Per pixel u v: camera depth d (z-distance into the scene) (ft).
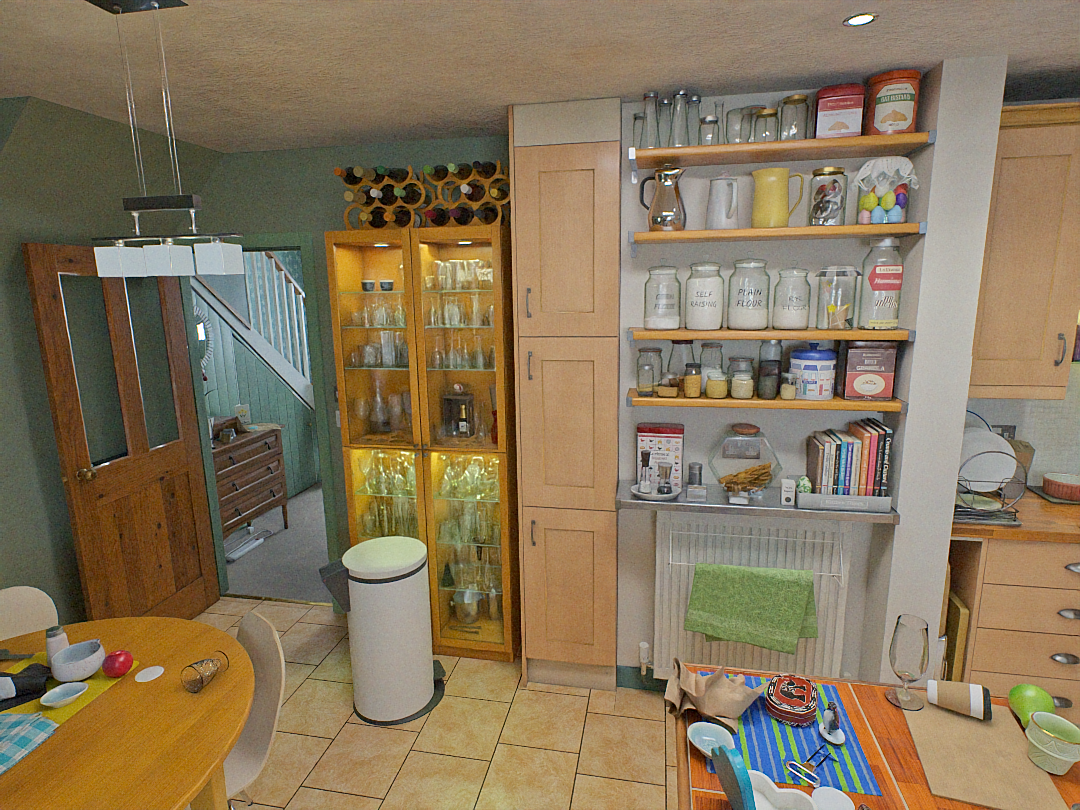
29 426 8.672
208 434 11.267
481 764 7.471
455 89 6.754
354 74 6.226
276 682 5.607
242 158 9.699
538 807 6.843
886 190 6.537
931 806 3.378
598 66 6.108
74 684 5.220
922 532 6.983
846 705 4.190
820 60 6.040
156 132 8.389
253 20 4.935
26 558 8.670
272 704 5.607
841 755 3.744
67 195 8.054
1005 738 3.849
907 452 6.846
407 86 6.626
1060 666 7.219
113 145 8.031
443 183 8.514
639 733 7.941
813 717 3.997
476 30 5.198
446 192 9.173
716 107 7.175
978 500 7.542
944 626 7.497
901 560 7.089
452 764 7.478
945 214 6.320
